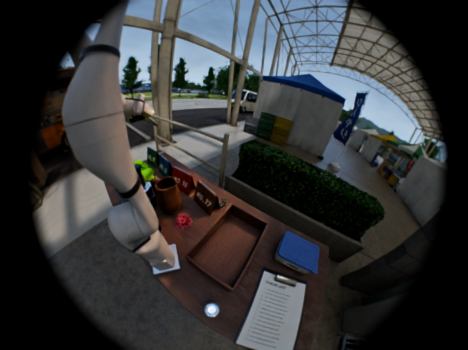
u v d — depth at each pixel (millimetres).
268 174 1208
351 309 508
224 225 578
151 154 818
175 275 351
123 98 277
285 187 1164
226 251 472
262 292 349
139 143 2549
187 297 297
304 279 397
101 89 75
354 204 793
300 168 1024
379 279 512
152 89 2063
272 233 588
